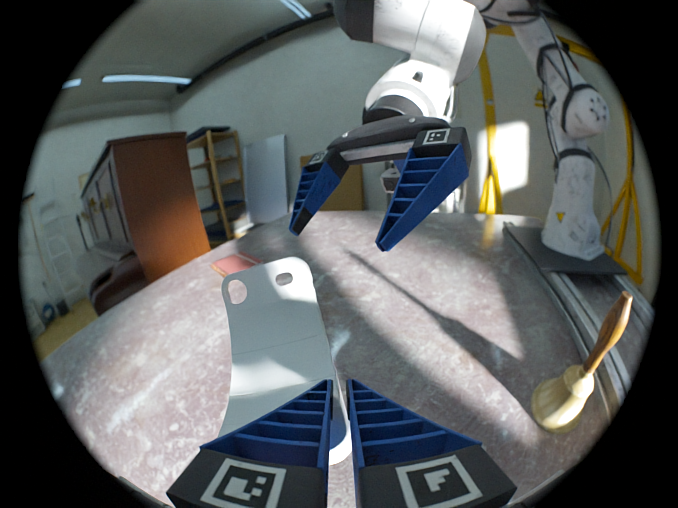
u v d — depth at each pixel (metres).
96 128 1.804
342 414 0.098
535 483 0.068
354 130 0.208
